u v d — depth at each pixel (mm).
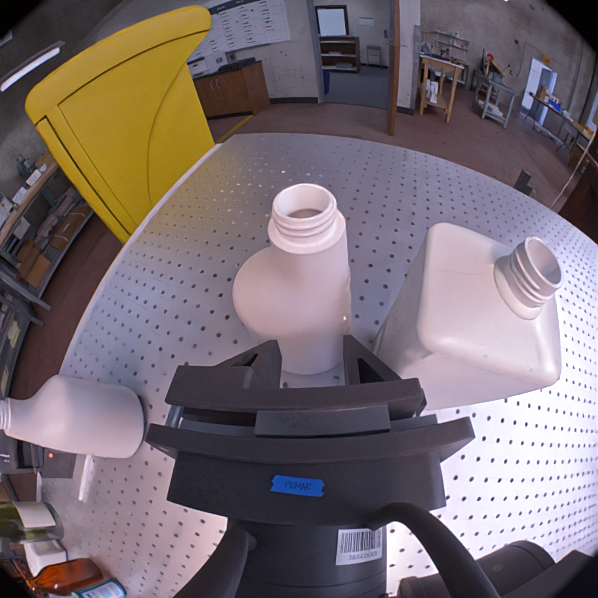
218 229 372
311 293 123
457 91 3149
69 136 387
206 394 74
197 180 461
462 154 1672
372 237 324
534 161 1673
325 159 430
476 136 1894
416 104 2390
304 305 129
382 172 393
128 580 111
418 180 375
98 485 199
